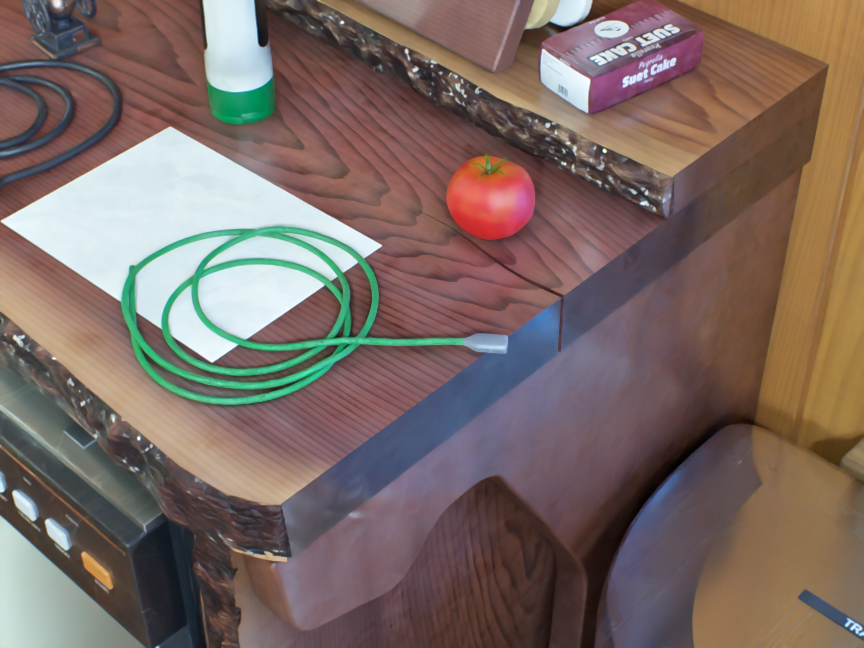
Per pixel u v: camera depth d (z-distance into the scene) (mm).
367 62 1278
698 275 1221
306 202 1141
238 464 937
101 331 1032
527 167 1173
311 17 1308
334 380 993
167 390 987
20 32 1334
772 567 1222
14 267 1085
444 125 1218
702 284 1235
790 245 1339
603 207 1134
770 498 1278
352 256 1088
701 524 1259
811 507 1271
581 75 1141
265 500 914
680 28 1184
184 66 1289
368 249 1097
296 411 972
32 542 1137
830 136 1247
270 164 1179
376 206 1137
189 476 931
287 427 961
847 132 1232
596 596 1385
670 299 1202
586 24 1189
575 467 1217
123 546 993
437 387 987
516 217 1078
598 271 1079
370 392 984
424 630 1240
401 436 981
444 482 1063
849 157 1244
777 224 1293
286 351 1015
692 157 1113
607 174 1129
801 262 1340
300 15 1322
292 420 965
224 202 1141
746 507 1271
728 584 1209
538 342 1061
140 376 998
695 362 1301
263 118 1224
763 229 1276
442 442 1025
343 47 1294
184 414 970
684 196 1125
